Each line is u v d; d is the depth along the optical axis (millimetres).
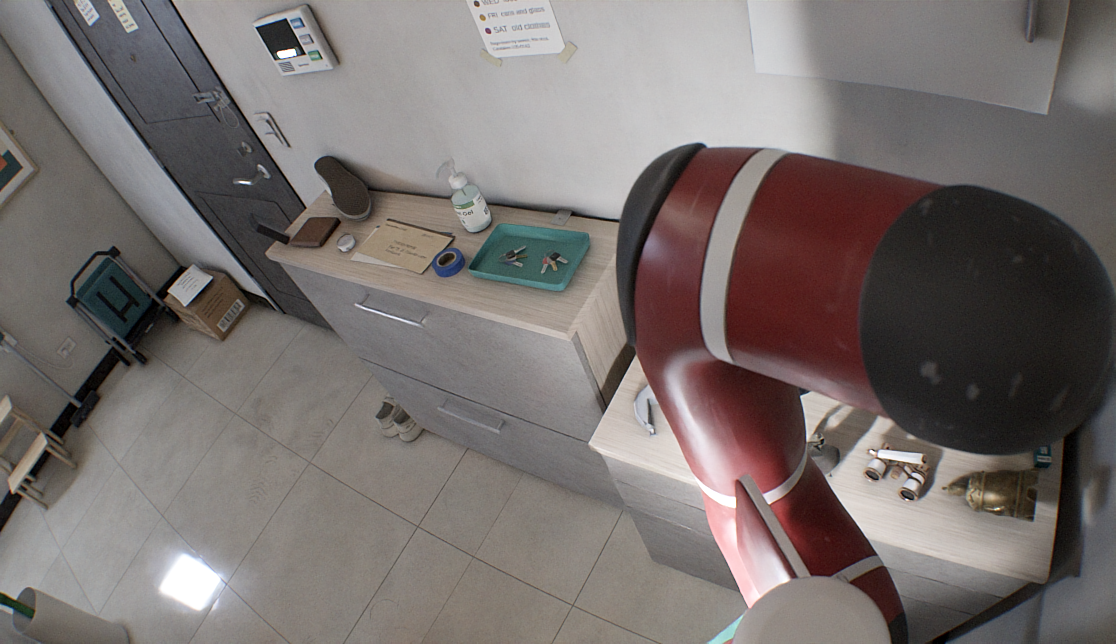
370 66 1064
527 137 1029
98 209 2809
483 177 1184
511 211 1191
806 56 568
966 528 683
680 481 941
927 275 171
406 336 1364
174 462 2386
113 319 2782
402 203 1335
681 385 324
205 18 1170
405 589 1727
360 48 1034
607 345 1100
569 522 1738
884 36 500
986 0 407
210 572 1943
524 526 1770
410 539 1842
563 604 1573
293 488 2107
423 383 1597
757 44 588
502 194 1199
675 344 275
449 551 1779
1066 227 158
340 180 1353
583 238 1058
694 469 455
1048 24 382
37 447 2416
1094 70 437
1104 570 506
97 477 2483
